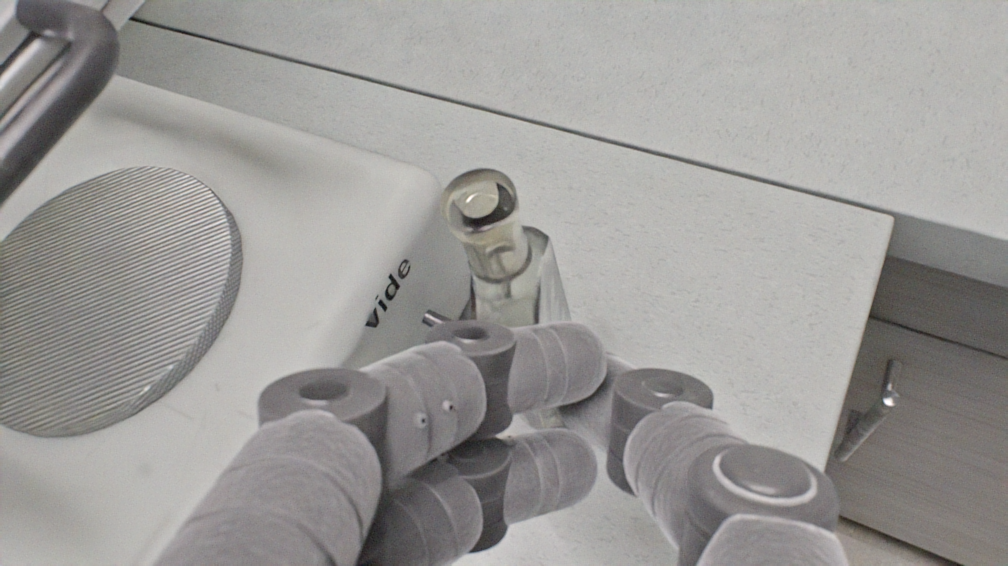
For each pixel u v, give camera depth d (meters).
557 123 0.404
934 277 0.436
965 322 0.462
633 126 0.393
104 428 0.244
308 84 0.456
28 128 0.123
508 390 0.160
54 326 0.260
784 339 0.320
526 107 0.414
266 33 0.487
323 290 0.256
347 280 0.258
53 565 0.224
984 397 0.532
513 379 0.159
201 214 0.274
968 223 0.331
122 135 0.315
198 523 0.094
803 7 0.413
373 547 0.135
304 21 0.486
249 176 0.290
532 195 0.383
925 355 0.518
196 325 0.249
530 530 0.300
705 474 0.132
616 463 0.171
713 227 0.354
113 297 0.262
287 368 0.244
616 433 0.170
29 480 0.240
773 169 0.364
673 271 0.346
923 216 0.337
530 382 0.161
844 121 0.370
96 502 0.232
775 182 0.362
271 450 0.109
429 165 0.405
